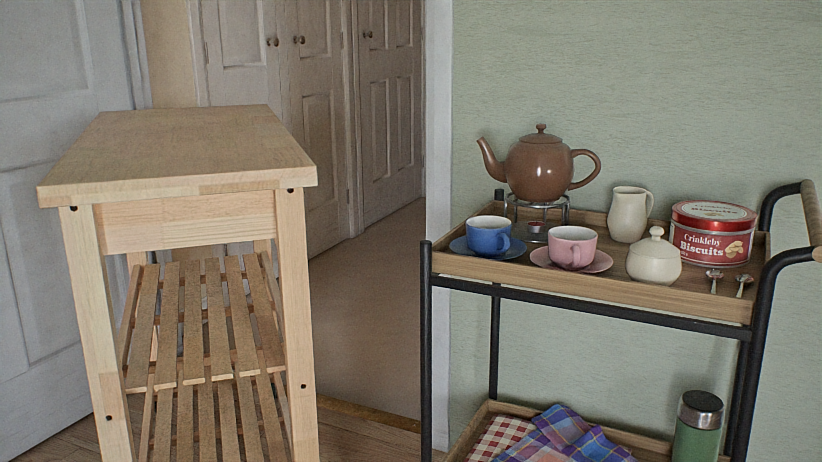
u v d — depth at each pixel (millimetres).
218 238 1189
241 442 1933
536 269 1158
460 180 1648
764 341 1011
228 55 2621
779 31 1278
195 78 2463
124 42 2045
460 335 1772
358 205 3637
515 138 1558
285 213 1179
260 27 2770
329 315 2720
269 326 1490
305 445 1326
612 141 1467
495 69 1533
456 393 1829
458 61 1565
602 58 1428
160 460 1565
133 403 2128
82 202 1061
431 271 1237
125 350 1412
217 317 1535
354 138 3502
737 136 1359
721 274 1176
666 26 1358
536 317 1663
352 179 3537
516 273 1176
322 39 3168
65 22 1822
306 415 1307
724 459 1489
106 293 1137
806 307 1392
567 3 1427
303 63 3053
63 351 1954
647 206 1398
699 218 1218
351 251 3427
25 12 1724
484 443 1561
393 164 3968
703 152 1394
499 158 1589
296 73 3016
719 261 1222
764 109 1325
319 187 3304
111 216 1126
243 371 1307
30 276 1834
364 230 3735
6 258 1767
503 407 1698
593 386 1649
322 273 3148
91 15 1883
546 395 1712
